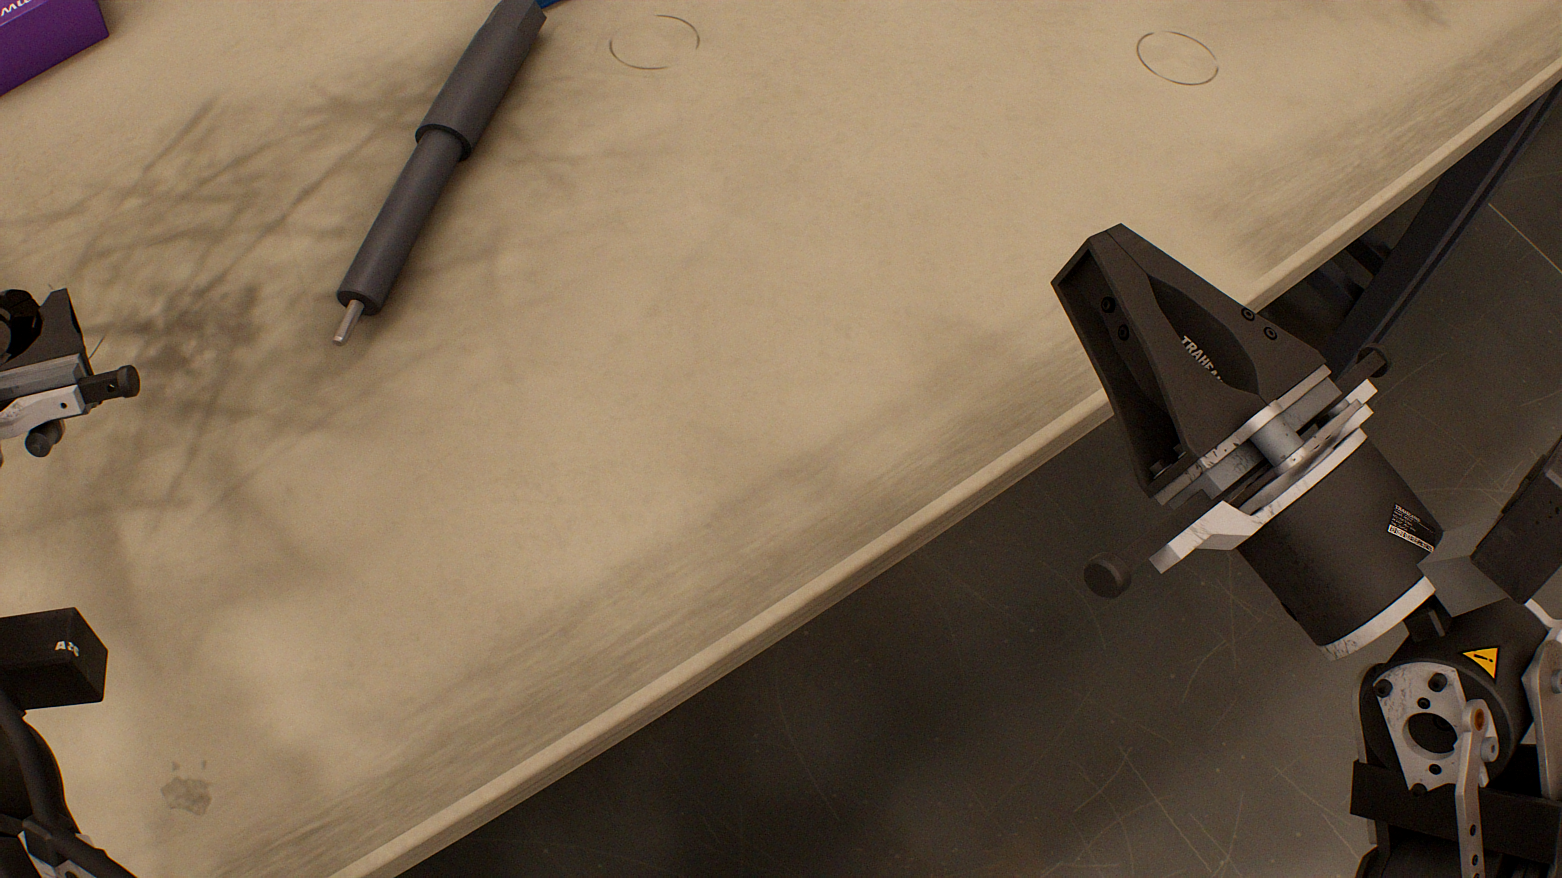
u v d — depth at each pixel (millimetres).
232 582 530
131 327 600
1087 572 318
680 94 686
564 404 582
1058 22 730
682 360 596
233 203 644
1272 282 633
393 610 527
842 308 614
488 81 652
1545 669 305
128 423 570
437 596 532
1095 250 370
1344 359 1510
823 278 623
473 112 641
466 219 638
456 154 636
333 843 472
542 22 696
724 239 634
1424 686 320
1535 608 332
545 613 530
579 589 536
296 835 472
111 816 468
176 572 531
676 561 544
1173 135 684
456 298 612
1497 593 302
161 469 558
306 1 734
